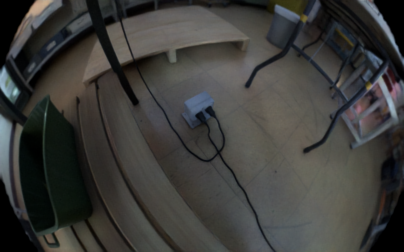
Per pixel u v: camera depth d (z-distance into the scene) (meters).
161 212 0.230
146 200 0.238
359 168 0.537
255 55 0.905
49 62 0.818
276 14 0.806
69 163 0.194
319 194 0.467
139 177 0.259
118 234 0.185
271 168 0.530
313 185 0.493
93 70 0.559
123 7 0.929
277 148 0.576
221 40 0.754
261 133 0.604
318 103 0.768
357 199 0.401
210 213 0.433
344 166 0.546
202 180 0.490
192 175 0.496
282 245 0.353
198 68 0.760
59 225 0.066
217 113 0.630
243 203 0.457
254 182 0.499
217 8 1.494
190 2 1.411
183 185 0.475
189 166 0.511
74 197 0.151
